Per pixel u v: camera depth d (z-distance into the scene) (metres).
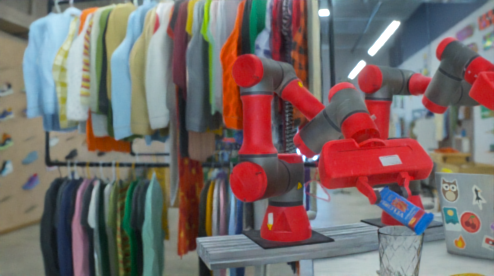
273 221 1.032
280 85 1.014
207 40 2.417
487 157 5.664
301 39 2.289
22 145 5.335
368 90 1.082
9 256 3.948
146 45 2.420
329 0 2.513
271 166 0.946
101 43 2.485
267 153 0.941
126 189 2.681
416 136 7.770
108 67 2.464
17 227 5.141
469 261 0.914
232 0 2.505
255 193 0.920
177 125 2.485
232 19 2.501
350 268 0.929
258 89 0.945
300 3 2.575
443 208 0.959
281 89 1.017
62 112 2.531
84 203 2.490
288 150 2.344
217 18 2.365
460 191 0.908
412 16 9.588
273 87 1.003
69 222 2.464
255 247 0.986
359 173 0.692
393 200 0.660
